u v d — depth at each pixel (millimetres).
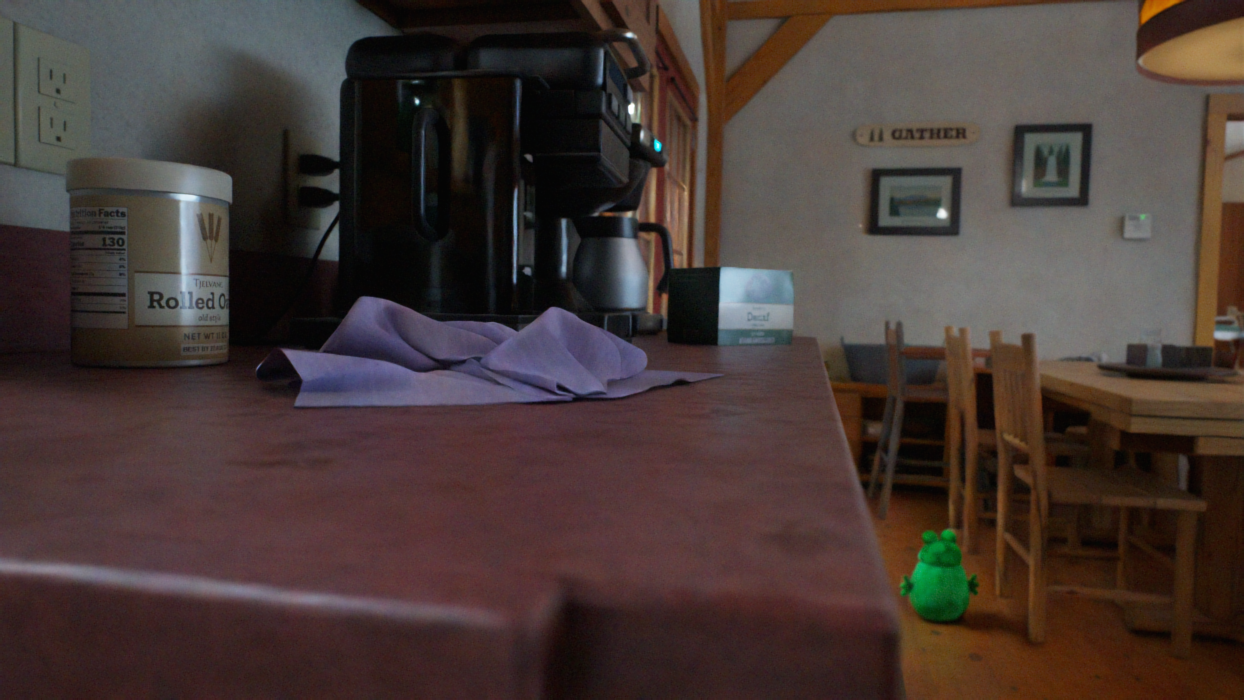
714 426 335
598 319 827
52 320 678
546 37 828
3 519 172
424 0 1203
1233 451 2143
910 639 2458
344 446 268
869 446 4843
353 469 232
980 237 4686
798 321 4925
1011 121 4626
